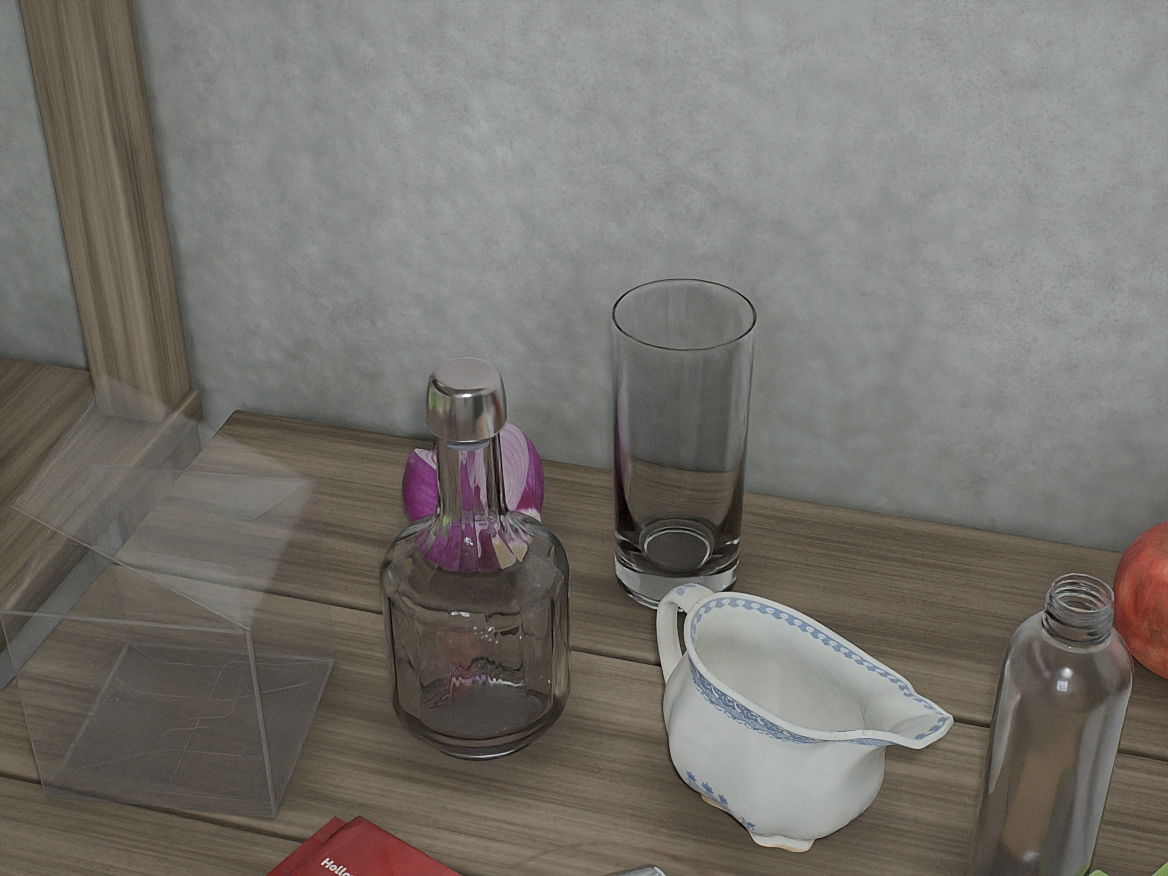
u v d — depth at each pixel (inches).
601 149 33.48
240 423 38.45
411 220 35.56
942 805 28.85
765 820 26.92
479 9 32.60
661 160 33.24
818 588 33.57
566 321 35.84
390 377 37.90
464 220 35.21
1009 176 31.47
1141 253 31.56
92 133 34.08
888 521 35.34
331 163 35.35
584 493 36.20
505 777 29.43
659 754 29.87
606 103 32.92
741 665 29.31
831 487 36.23
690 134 32.78
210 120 35.61
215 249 37.35
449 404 26.37
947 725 25.06
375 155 34.96
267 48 34.32
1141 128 30.32
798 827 26.93
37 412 38.13
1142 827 28.43
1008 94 30.66
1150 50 29.56
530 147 33.88
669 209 33.77
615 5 31.81
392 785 29.29
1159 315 32.12
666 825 28.51
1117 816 28.63
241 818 28.70
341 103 34.53
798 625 27.99
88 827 28.51
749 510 35.68
